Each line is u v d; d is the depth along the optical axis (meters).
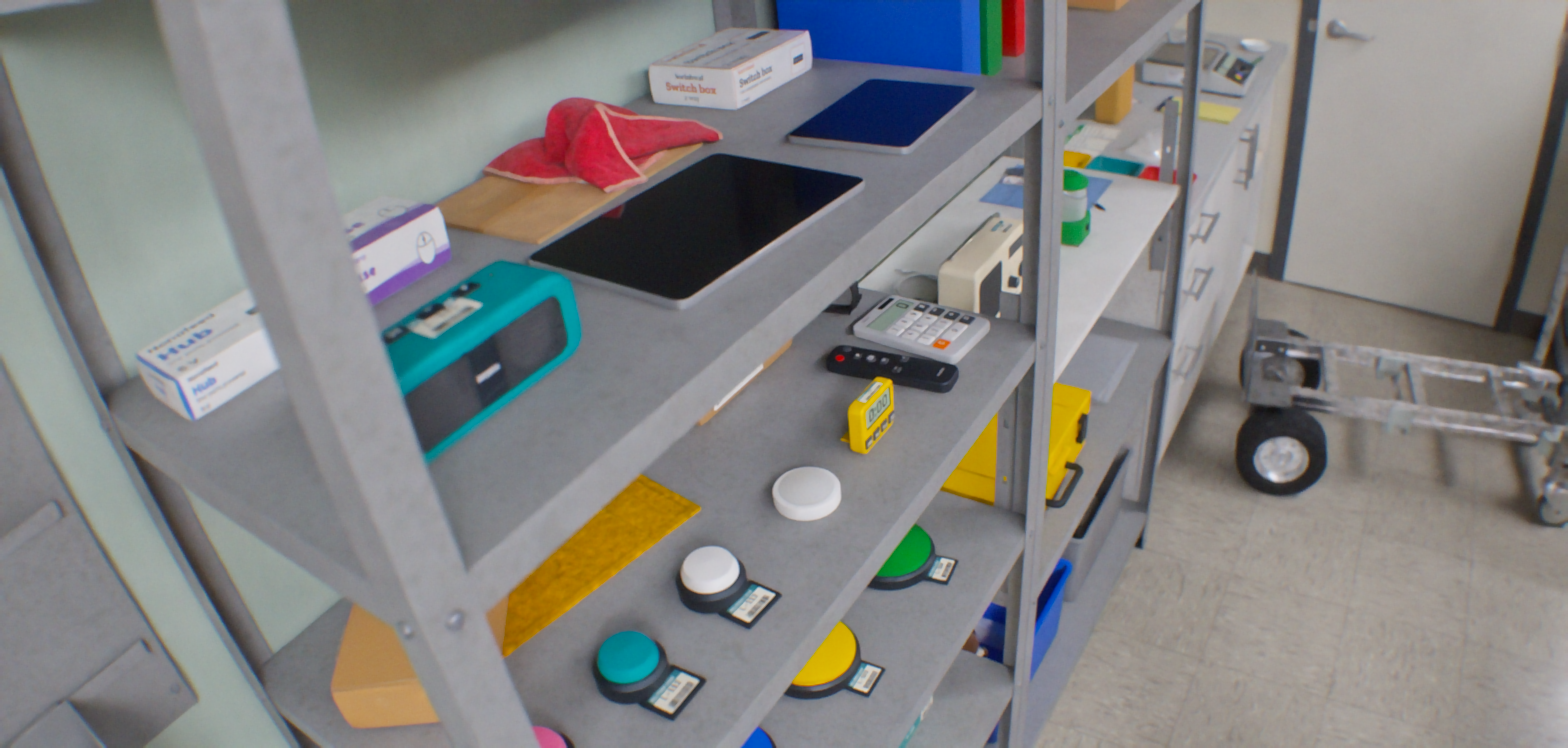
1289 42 3.110
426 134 0.912
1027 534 1.424
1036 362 1.259
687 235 0.795
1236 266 3.158
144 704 0.749
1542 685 1.935
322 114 0.806
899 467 1.054
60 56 0.592
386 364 0.421
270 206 0.353
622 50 1.116
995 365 1.201
